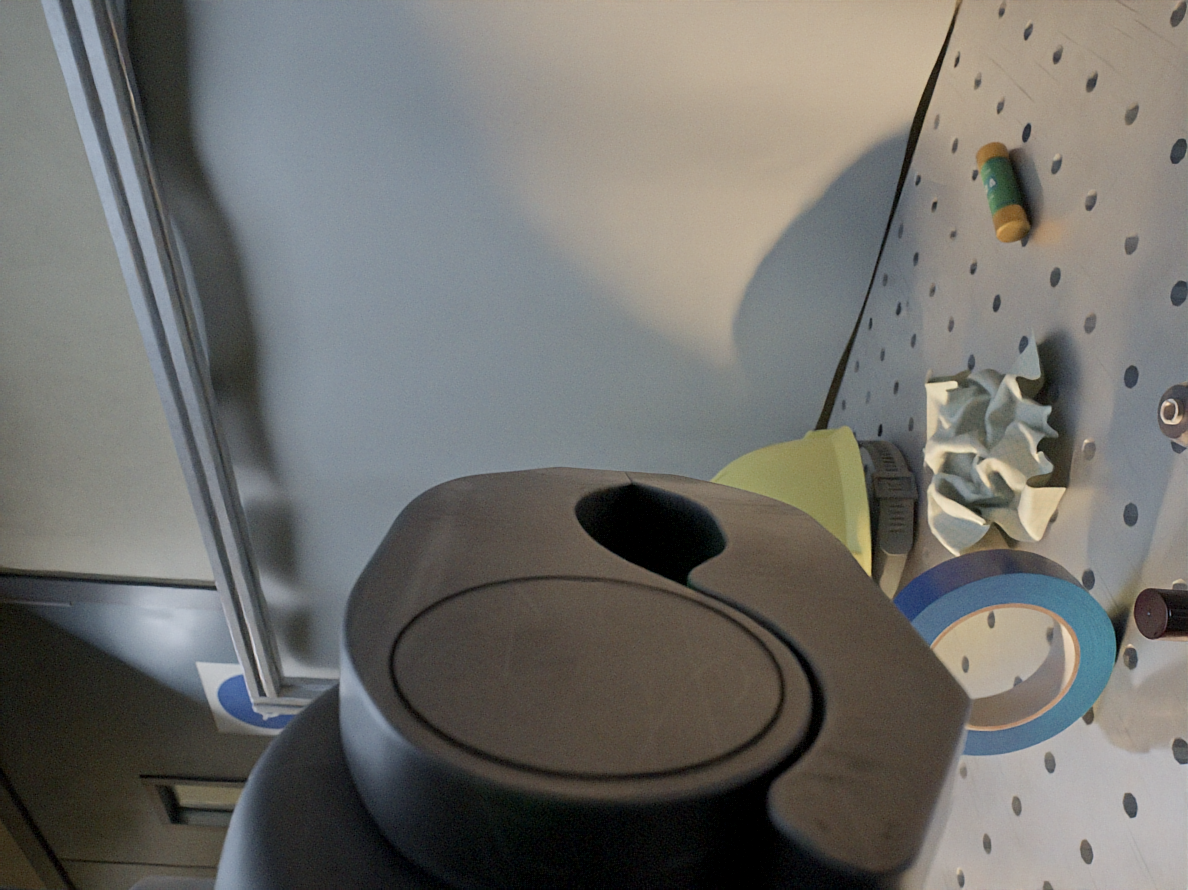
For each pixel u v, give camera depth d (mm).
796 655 91
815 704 85
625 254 870
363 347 968
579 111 792
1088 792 476
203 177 826
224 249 889
